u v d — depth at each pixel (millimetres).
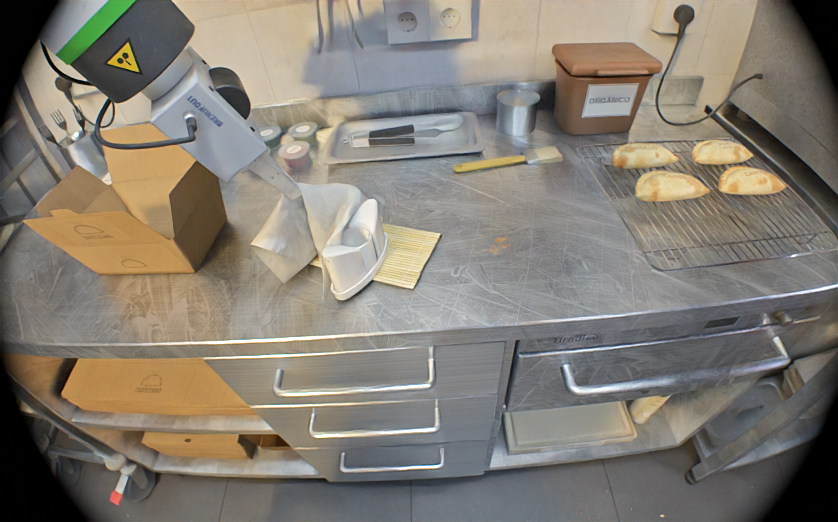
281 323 494
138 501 1051
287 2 719
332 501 1090
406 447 794
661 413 1061
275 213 459
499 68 832
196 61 339
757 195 611
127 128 585
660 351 564
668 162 634
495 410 714
